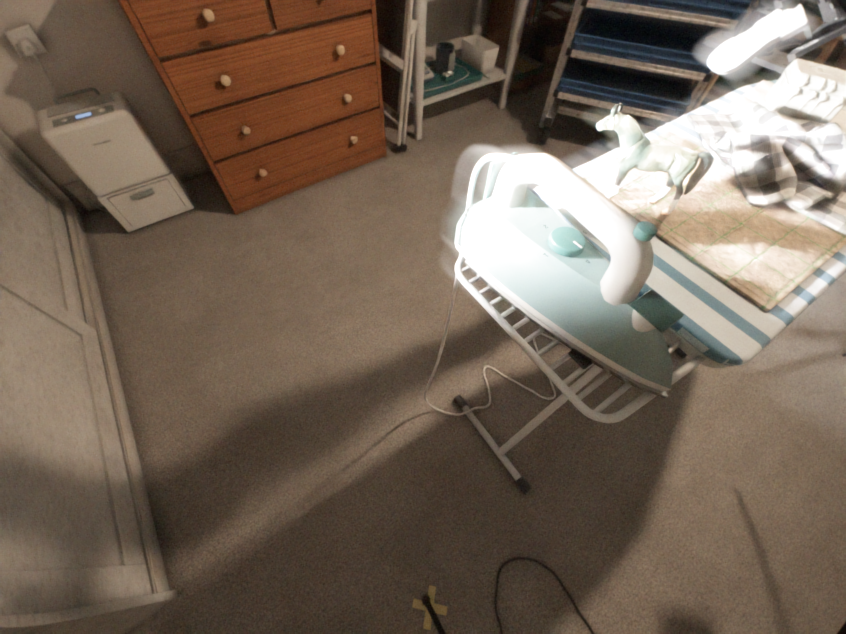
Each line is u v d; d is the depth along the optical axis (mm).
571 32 1730
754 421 1197
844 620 903
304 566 973
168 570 966
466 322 1402
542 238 377
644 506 1057
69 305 1251
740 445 1154
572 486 1085
